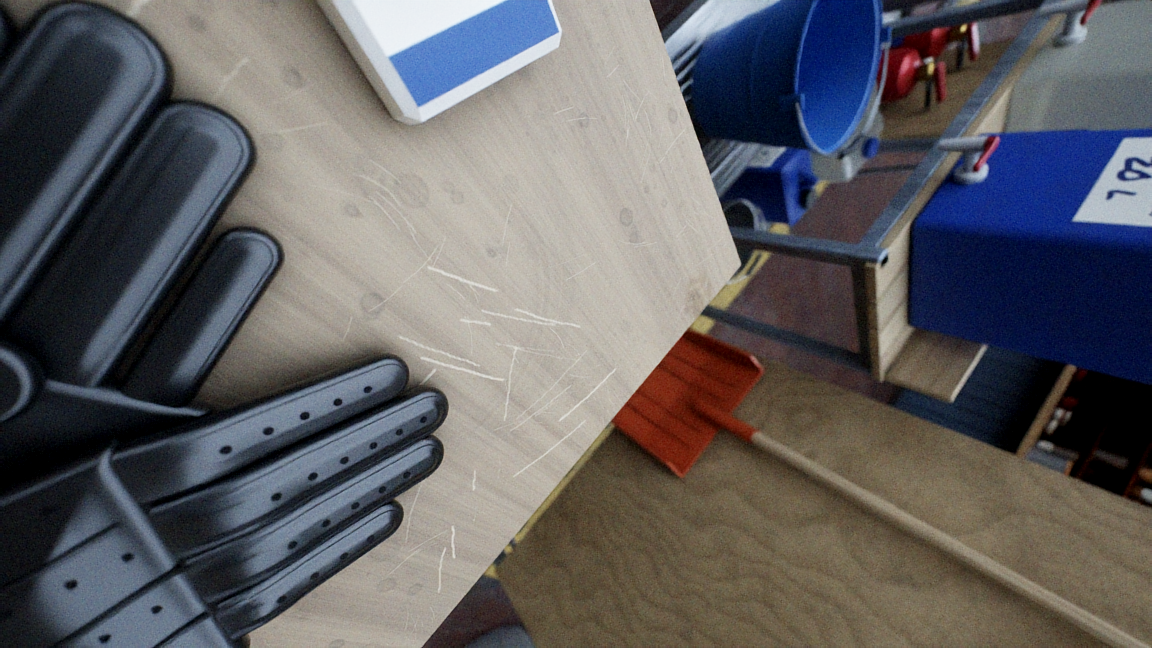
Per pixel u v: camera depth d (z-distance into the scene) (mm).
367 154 148
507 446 232
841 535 773
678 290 275
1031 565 634
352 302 161
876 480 799
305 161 139
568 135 192
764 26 683
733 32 747
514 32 142
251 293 134
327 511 158
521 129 178
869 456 829
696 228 265
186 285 126
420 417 178
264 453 138
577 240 214
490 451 227
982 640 612
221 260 127
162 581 127
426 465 187
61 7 96
